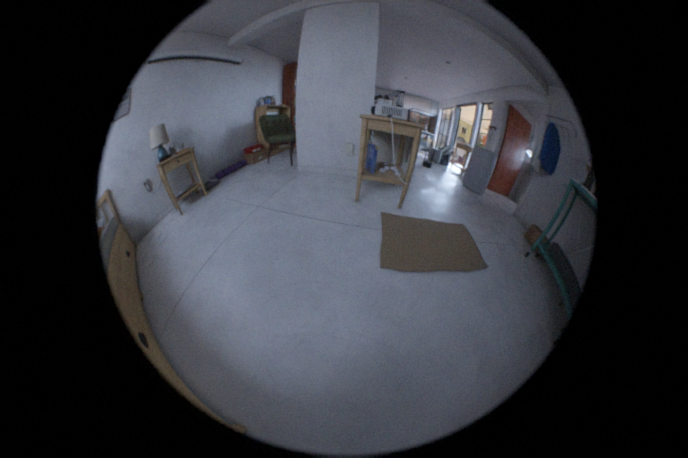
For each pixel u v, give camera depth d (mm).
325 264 566
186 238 492
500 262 487
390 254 620
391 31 706
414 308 391
